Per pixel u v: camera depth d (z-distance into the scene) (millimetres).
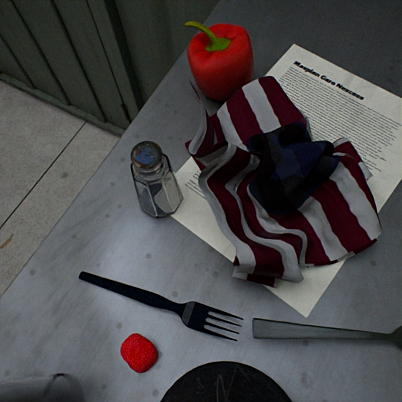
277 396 348
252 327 355
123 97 1338
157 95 513
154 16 974
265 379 358
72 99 1637
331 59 522
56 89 1599
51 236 438
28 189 1642
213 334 380
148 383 372
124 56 1151
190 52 466
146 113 502
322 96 498
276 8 566
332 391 362
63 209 1596
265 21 556
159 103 507
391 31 536
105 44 1128
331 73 513
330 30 543
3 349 392
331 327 363
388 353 373
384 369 368
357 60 519
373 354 373
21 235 1558
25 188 1645
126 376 376
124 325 395
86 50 1259
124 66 1175
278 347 380
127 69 1194
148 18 988
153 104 507
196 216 439
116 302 405
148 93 1289
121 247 429
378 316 387
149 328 392
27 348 391
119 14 1033
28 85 1716
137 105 1343
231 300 400
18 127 1774
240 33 457
